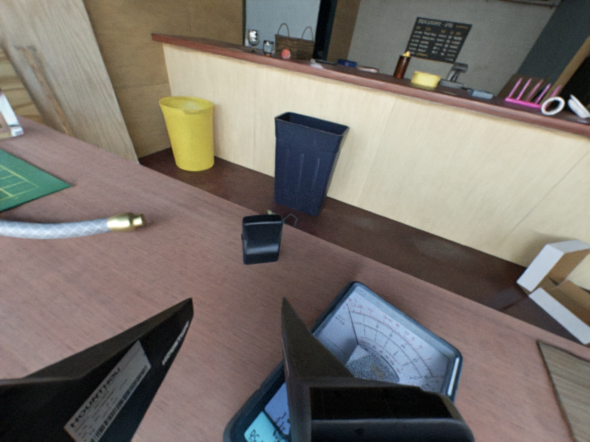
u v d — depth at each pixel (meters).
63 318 0.177
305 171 1.876
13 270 0.202
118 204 0.287
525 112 1.390
